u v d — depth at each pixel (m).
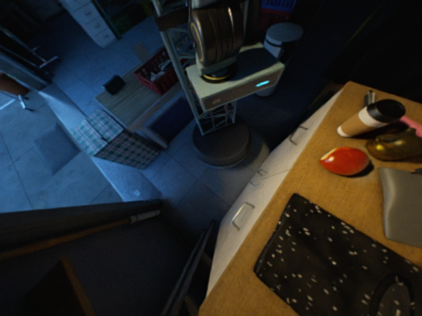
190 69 0.477
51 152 1.575
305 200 0.292
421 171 0.262
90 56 2.375
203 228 1.056
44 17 3.238
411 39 0.415
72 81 2.131
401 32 0.414
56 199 1.326
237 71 0.440
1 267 0.334
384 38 0.462
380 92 0.393
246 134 1.008
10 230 0.353
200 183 1.203
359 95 0.398
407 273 0.227
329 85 0.973
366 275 0.232
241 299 0.255
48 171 1.477
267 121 1.370
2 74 1.905
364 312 0.216
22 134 1.778
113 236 0.635
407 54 0.445
